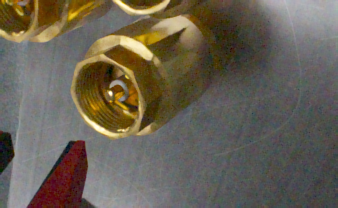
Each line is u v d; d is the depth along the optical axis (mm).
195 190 356
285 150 316
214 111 329
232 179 340
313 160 310
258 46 303
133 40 270
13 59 1708
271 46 299
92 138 382
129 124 281
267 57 302
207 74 297
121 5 249
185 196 361
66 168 140
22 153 421
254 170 330
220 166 341
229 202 347
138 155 368
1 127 1839
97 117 284
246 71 311
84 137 386
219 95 324
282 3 288
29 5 293
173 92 272
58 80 379
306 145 309
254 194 336
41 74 385
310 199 319
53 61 376
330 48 284
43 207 128
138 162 370
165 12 256
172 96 271
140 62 266
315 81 294
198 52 290
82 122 382
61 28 289
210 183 348
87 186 400
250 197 338
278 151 318
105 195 395
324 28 282
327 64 288
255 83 311
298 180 319
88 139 385
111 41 276
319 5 280
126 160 375
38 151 412
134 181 378
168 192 367
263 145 322
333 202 313
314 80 294
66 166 140
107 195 394
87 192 403
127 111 288
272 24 295
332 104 294
